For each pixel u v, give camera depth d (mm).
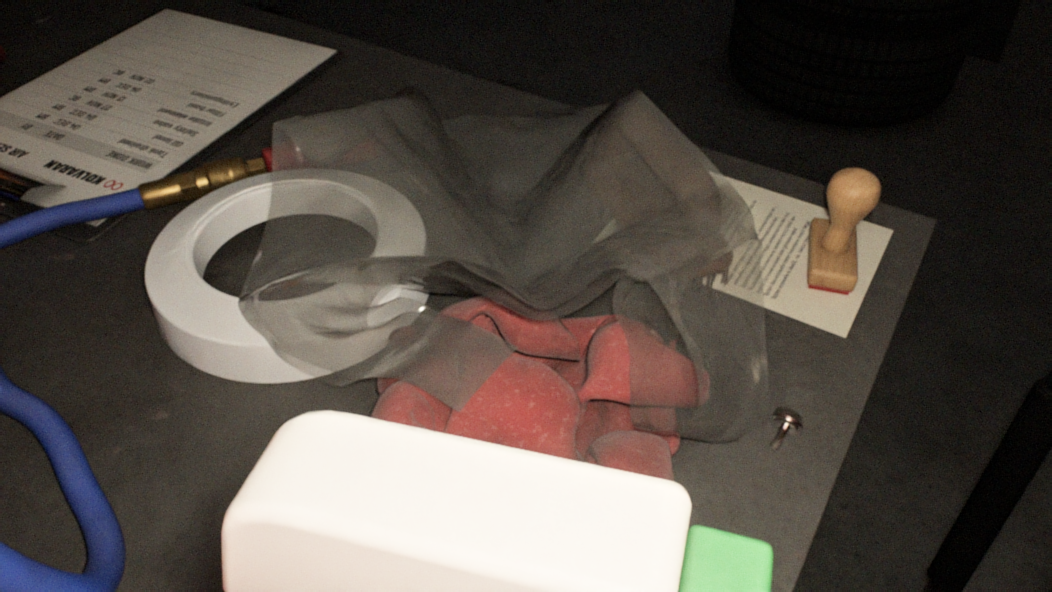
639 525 129
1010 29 2856
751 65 2448
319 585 147
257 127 689
